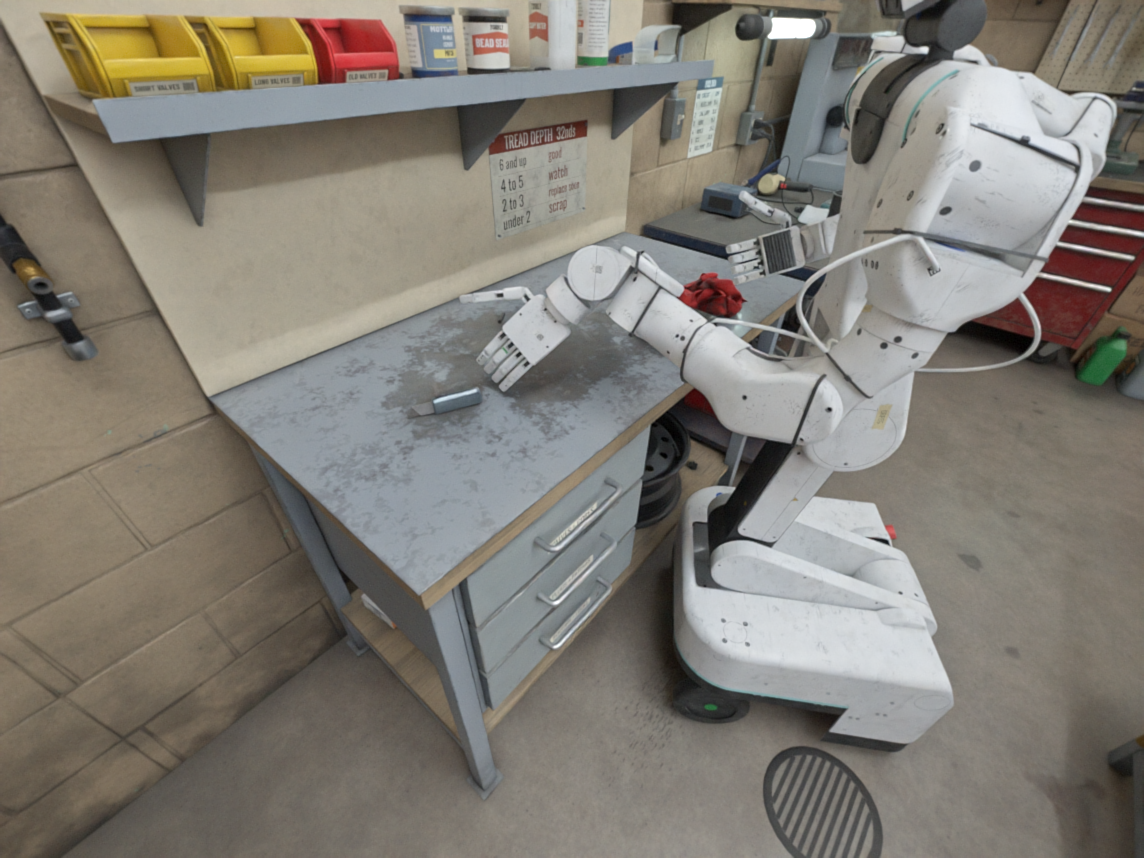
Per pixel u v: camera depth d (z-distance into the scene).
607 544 1.048
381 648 1.207
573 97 1.217
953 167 0.446
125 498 0.866
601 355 1.018
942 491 1.957
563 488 0.763
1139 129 2.445
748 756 1.236
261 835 1.099
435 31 0.780
